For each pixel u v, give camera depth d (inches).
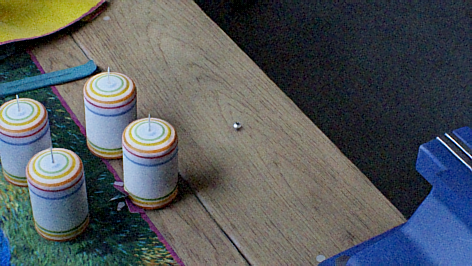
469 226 29.99
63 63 42.78
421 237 31.12
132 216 36.03
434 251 30.69
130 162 35.08
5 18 43.39
